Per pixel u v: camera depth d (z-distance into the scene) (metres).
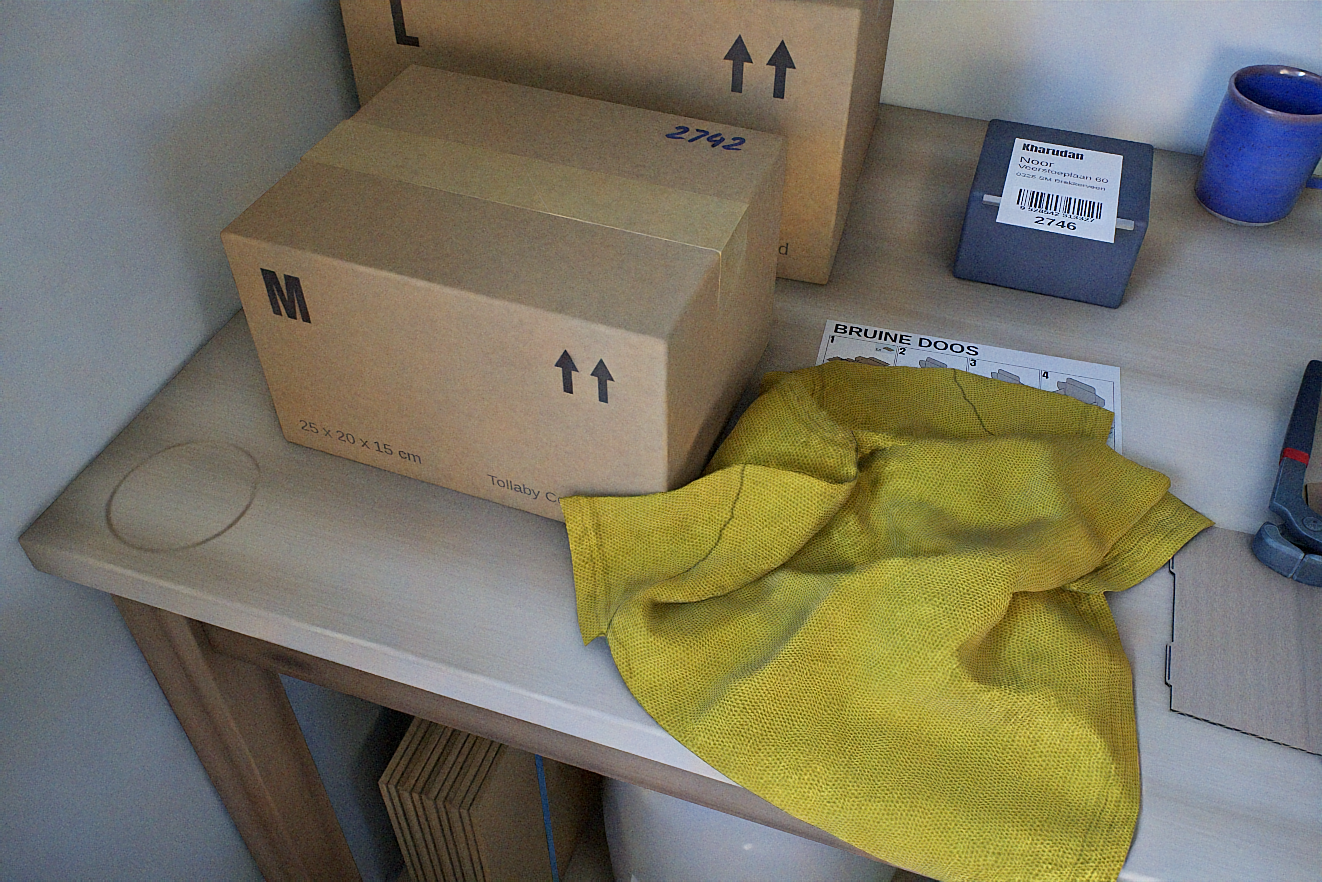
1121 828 0.542
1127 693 0.593
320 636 0.628
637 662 0.596
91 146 0.661
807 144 0.770
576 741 0.688
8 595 0.680
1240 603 0.637
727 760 0.570
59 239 0.654
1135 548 0.664
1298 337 0.805
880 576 0.595
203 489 0.698
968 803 0.550
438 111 0.709
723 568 0.632
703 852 0.998
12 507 0.667
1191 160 0.971
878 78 0.942
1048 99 0.993
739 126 0.774
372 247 0.607
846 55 0.720
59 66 0.626
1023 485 0.666
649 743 0.591
